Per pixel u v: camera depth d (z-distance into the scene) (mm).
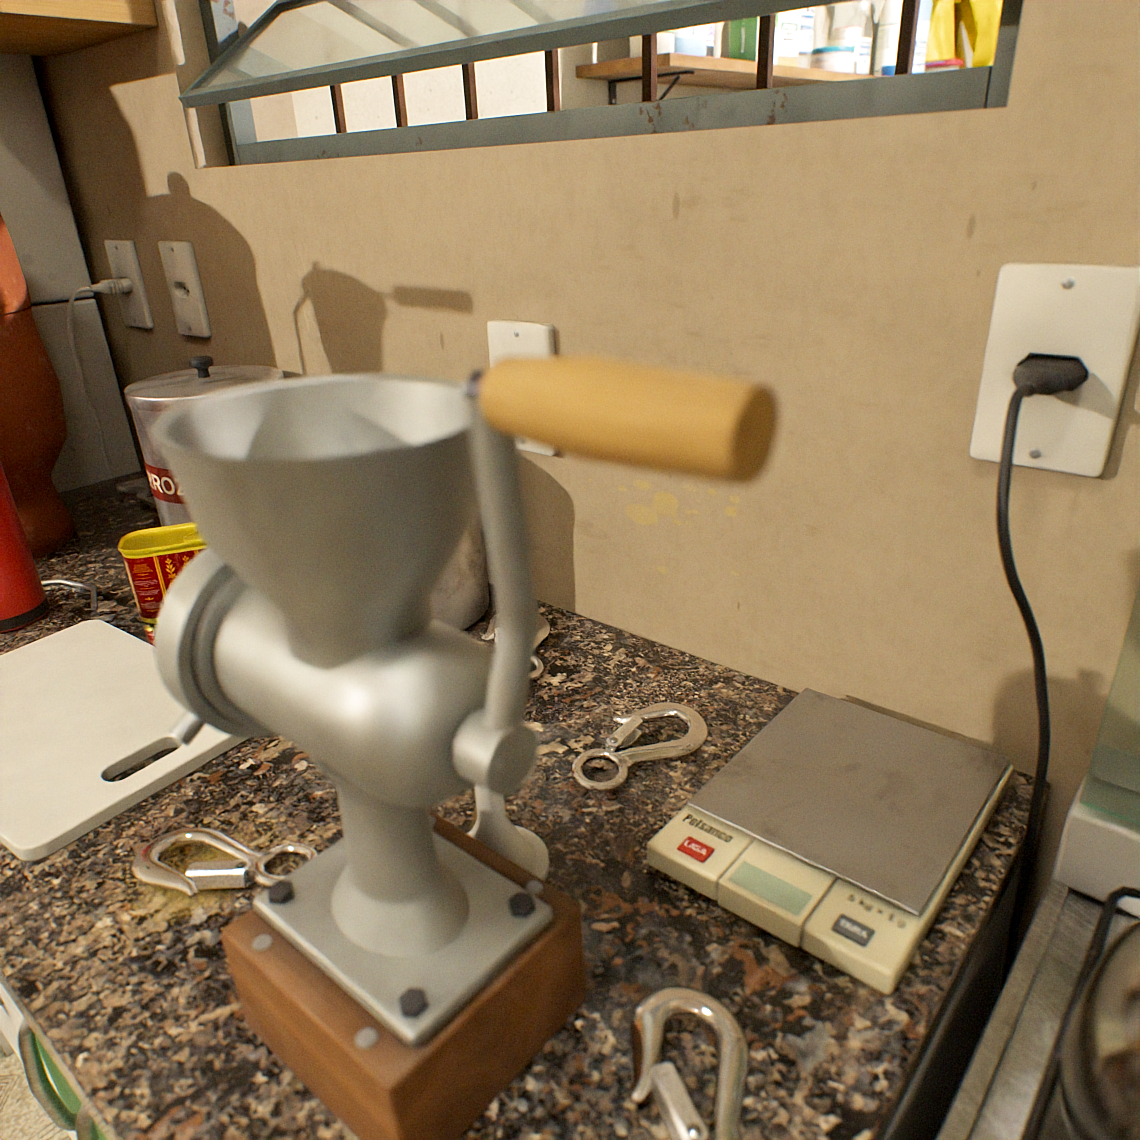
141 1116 407
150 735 670
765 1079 410
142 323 1222
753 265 606
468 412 253
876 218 542
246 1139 395
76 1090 441
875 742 600
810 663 694
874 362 574
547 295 736
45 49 1072
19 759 649
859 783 562
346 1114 387
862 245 553
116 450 1346
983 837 548
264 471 260
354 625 311
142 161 1087
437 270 812
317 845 568
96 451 1324
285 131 1089
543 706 704
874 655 653
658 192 634
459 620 817
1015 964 480
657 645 786
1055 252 486
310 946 396
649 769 625
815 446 624
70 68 1121
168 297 1167
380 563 283
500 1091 406
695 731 643
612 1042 431
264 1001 409
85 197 1221
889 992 442
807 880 494
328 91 1330
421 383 350
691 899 512
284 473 259
